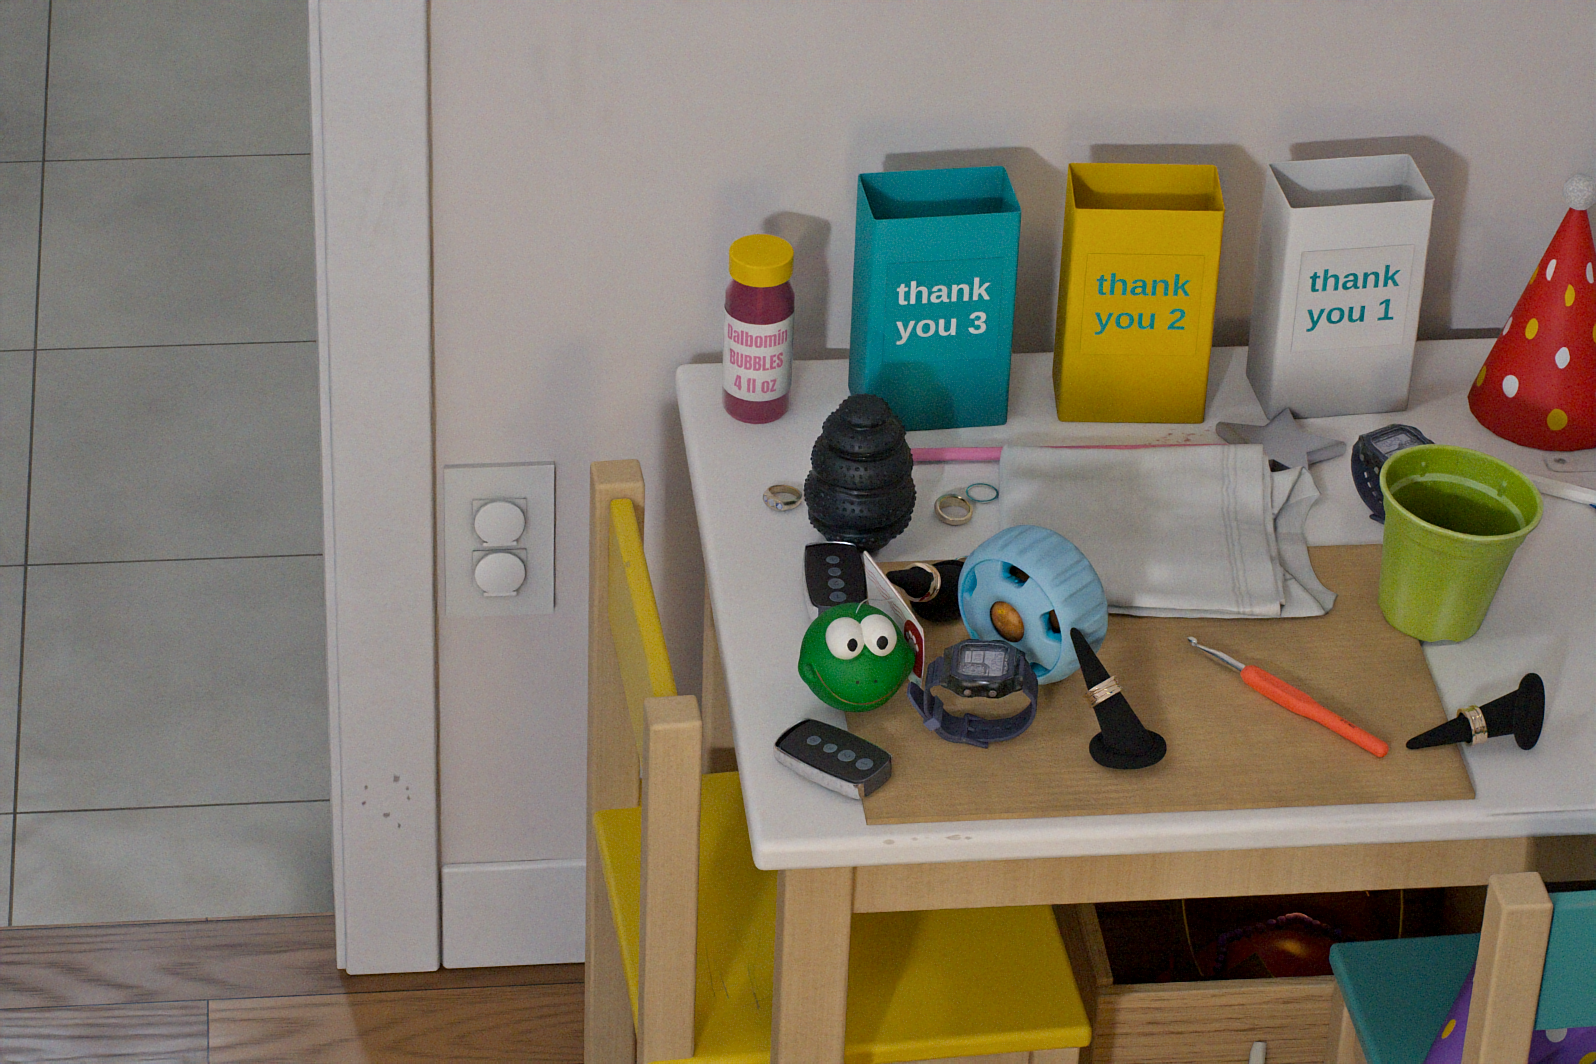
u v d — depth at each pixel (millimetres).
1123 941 3117
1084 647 2526
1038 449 2757
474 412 2899
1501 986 2441
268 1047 3075
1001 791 2503
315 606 3487
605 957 2910
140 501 3594
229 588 3503
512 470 2921
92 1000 3109
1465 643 2637
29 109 4088
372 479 2907
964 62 2794
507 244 2832
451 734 3042
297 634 3457
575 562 2973
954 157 2831
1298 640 2626
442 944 3135
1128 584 2650
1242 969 2906
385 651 2984
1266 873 2553
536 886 3111
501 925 3127
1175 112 2830
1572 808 2515
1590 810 2516
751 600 2649
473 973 3144
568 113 2784
